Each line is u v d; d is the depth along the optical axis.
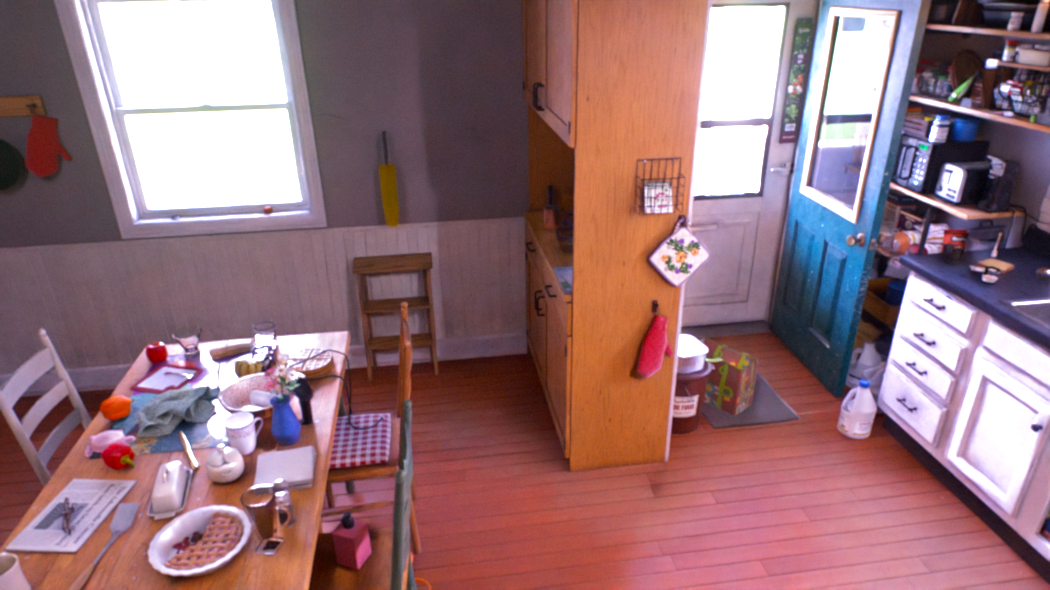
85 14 3.181
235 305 3.837
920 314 3.058
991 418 2.693
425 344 3.904
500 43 3.447
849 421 3.375
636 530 2.856
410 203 3.733
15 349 3.764
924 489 3.058
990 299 2.685
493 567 2.688
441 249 3.874
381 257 3.813
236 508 1.835
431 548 2.782
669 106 2.520
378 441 2.633
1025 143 3.158
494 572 2.665
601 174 2.594
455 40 3.410
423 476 3.187
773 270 4.385
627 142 2.556
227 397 2.305
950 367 2.876
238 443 2.082
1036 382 2.489
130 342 3.841
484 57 3.465
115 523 1.837
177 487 1.910
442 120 3.568
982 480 2.752
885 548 2.747
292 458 2.048
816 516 2.915
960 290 2.776
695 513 2.942
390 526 2.898
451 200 3.760
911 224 3.783
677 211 2.706
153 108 3.404
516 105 3.591
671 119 2.542
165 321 3.818
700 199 4.109
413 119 3.545
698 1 2.376
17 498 3.089
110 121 3.363
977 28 3.010
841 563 2.680
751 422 3.524
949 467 2.954
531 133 3.644
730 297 4.442
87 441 2.190
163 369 2.584
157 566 1.657
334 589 2.033
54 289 3.651
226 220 3.617
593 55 2.403
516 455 3.318
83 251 3.588
